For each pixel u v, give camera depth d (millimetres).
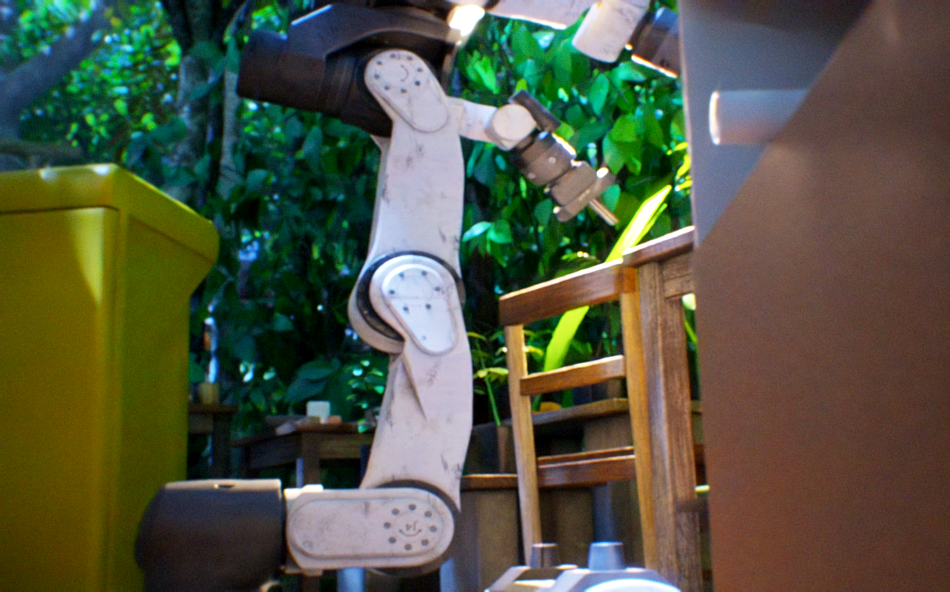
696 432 3058
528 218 4257
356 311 1895
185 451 3709
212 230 3926
